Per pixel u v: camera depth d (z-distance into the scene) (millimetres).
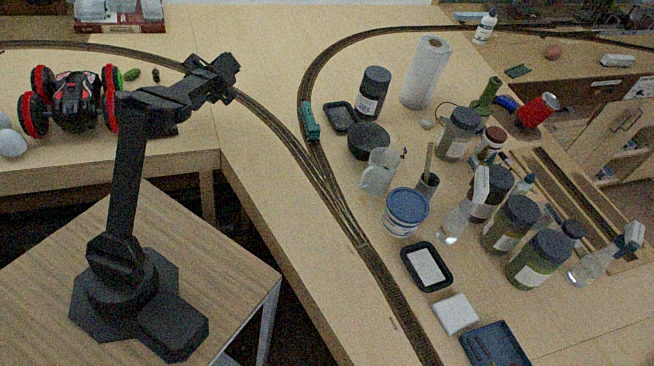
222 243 1016
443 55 1274
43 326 830
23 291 866
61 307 859
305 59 1511
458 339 932
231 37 1517
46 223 1734
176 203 1066
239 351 1838
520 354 927
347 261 1010
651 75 1909
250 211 1121
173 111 727
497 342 941
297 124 1286
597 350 975
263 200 1081
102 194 1621
